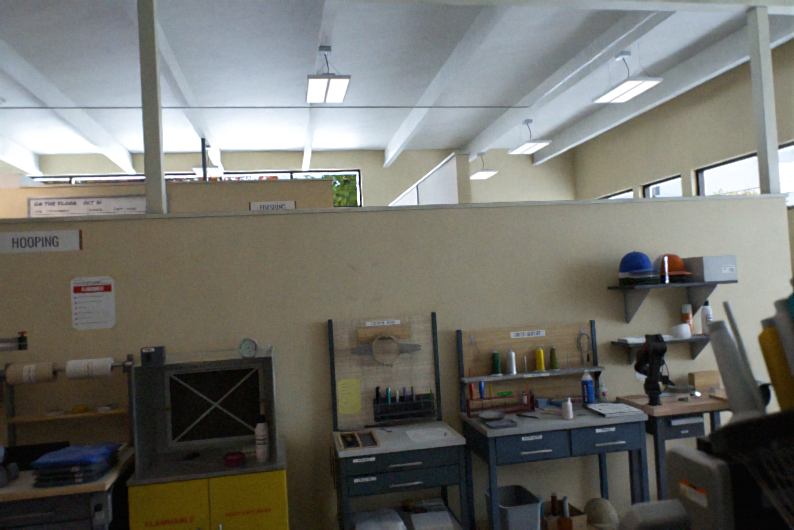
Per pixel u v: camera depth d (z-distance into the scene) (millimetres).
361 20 5056
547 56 6130
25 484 2577
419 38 5496
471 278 3597
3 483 2549
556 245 3704
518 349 3591
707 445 920
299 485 3369
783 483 852
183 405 3125
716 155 7146
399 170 10019
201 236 3325
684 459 907
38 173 8901
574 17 5233
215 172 7820
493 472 3054
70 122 6474
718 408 3399
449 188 5411
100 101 6741
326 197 6059
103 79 6074
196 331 3301
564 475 3656
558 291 3694
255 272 3370
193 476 2717
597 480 3694
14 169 8955
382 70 6265
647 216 3823
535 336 3614
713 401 3417
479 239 3615
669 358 3814
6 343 3128
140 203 5728
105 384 3207
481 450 3190
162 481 2692
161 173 3315
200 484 2725
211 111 7341
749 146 6638
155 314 3266
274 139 8875
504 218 3649
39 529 2558
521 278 3654
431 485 3039
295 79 6387
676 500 842
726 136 6971
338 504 3261
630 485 3661
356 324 3422
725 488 838
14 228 3155
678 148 7819
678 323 3834
